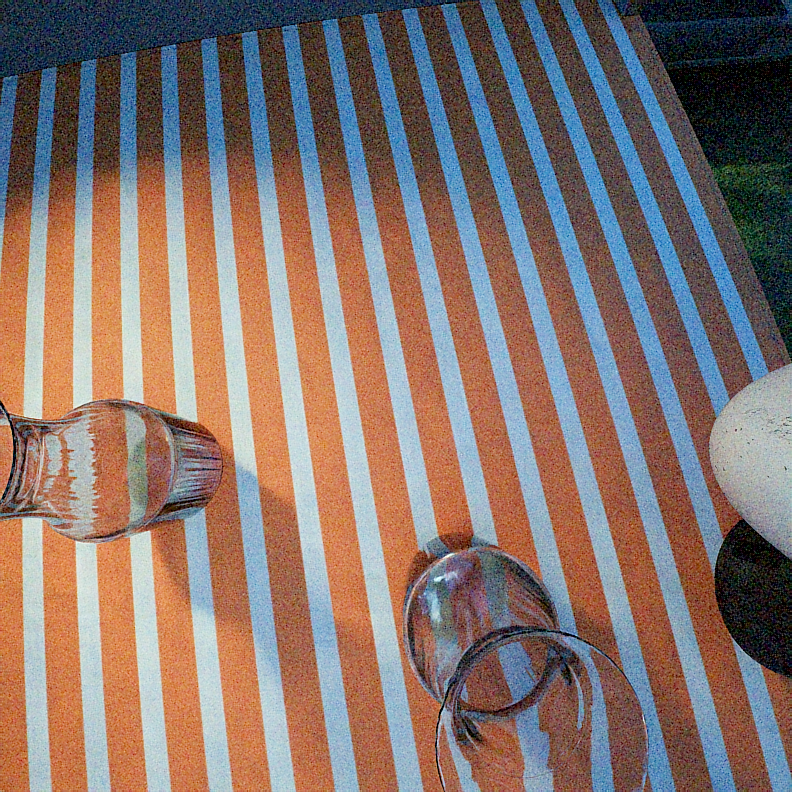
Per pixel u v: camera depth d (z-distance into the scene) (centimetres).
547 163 43.0
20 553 34.4
